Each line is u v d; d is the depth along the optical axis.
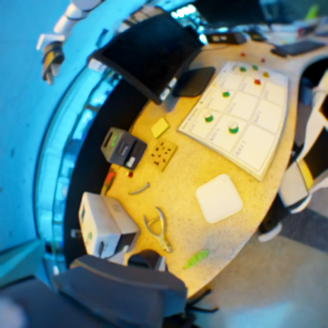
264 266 0.329
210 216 0.207
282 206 0.371
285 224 0.367
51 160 5.283
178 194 0.294
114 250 0.293
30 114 1.658
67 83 3.672
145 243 0.310
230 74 0.262
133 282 0.052
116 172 0.584
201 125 0.298
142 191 0.394
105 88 6.368
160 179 0.354
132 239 0.317
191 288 0.164
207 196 0.227
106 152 0.406
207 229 0.212
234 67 0.252
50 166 5.305
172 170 0.333
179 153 0.335
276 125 0.148
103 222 0.277
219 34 0.250
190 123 0.328
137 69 0.266
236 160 0.207
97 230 0.232
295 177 0.130
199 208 0.243
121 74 0.254
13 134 0.959
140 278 0.057
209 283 0.567
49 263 3.855
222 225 0.194
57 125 4.998
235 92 0.240
